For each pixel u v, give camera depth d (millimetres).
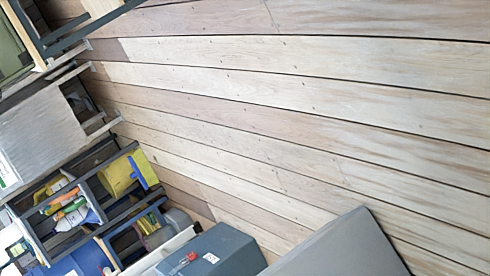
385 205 2071
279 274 2115
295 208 2742
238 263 3407
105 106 4469
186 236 4143
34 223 4735
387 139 1850
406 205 1953
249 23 2170
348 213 2257
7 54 2510
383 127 1845
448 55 1404
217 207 3667
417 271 2107
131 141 4422
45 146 4159
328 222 2475
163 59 3059
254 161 2842
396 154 1850
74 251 4496
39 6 4384
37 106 4091
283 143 2493
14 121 4072
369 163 2022
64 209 4338
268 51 2175
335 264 2125
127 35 3277
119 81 3860
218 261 3390
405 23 1478
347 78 1856
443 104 1525
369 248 2139
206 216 3938
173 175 4041
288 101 2262
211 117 2976
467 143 1521
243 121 2699
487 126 1414
